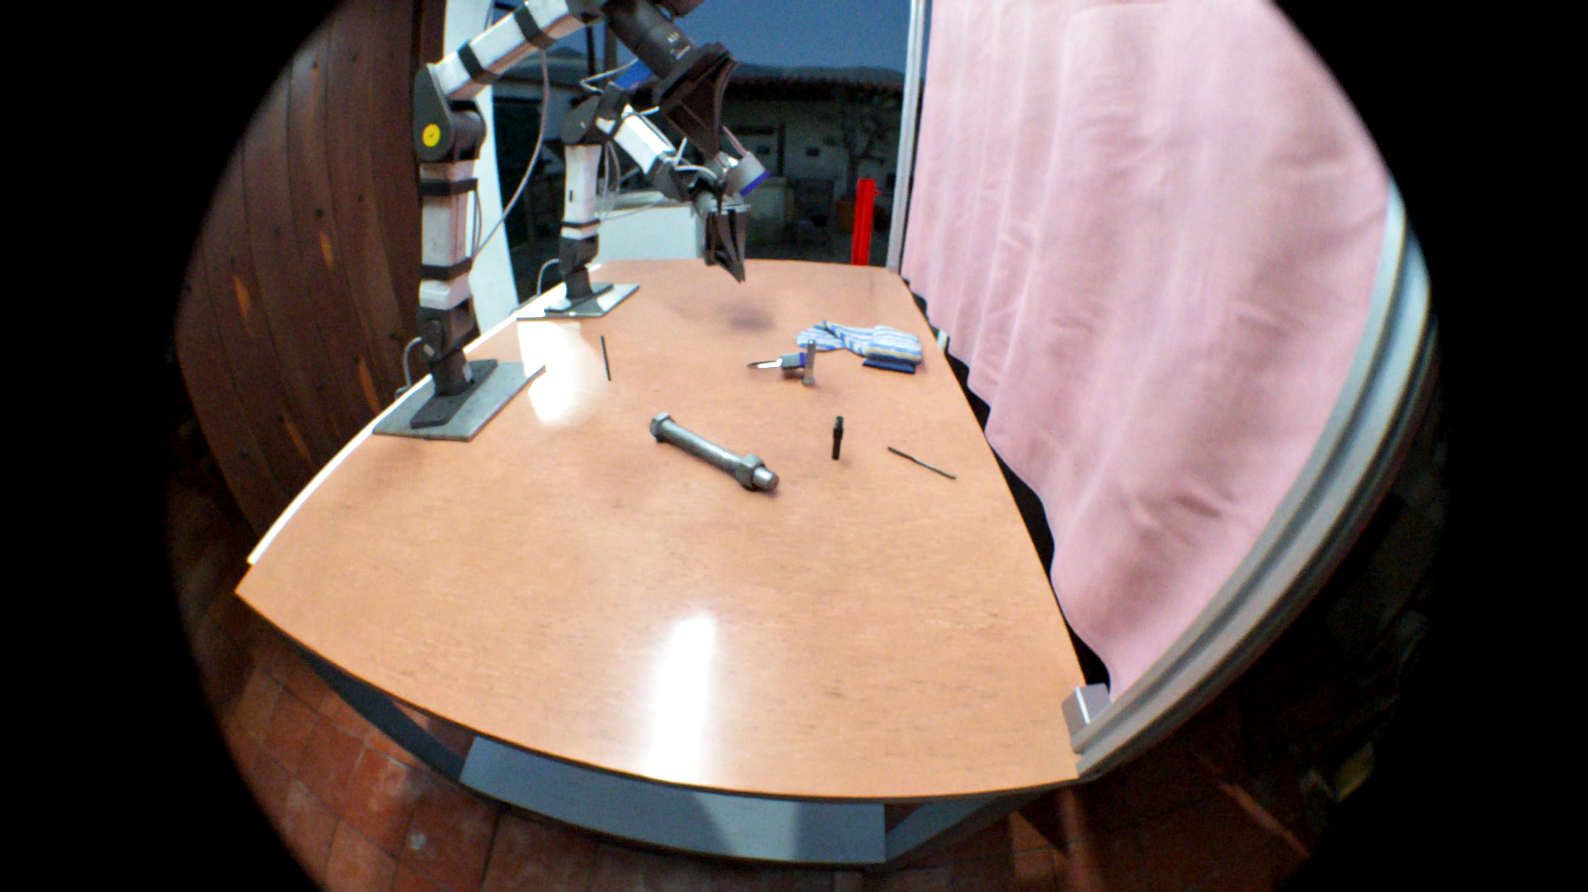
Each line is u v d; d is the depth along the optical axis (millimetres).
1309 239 125
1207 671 155
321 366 722
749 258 4763
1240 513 194
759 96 6487
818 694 297
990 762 255
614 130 697
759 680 304
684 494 459
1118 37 237
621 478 473
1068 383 418
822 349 763
